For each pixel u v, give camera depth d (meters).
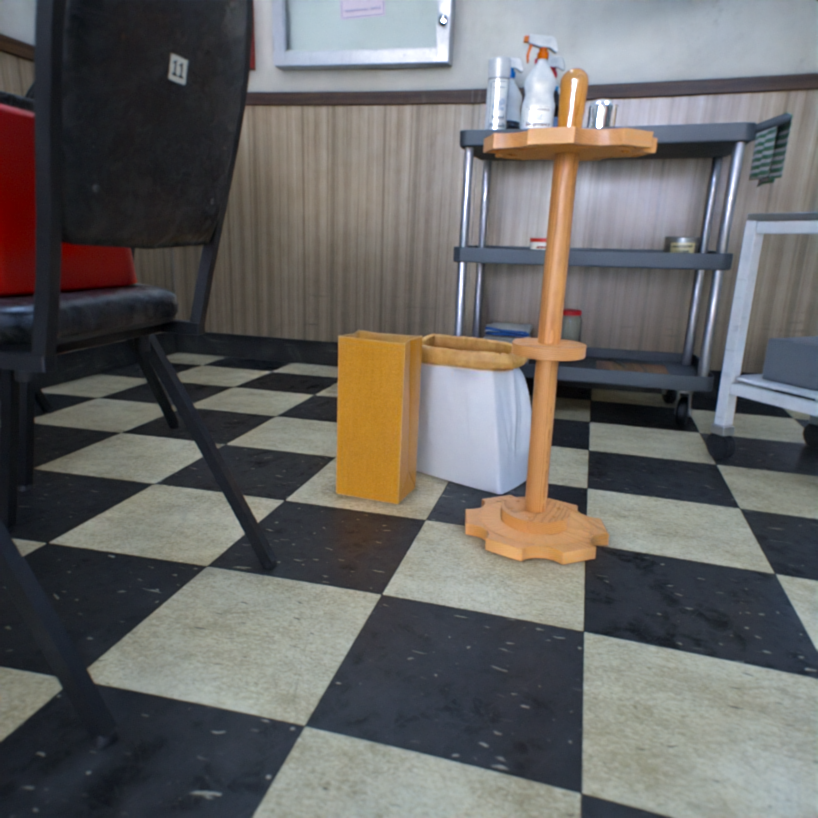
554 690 0.899
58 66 0.670
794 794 0.765
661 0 2.344
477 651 0.971
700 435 2.073
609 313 2.584
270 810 0.710
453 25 2.502
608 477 1.682
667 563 1.256
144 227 0.848
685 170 2.423
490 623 1.040
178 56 0.817
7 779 0.747
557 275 1.224
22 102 1.218
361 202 2.737
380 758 0.777
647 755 0.802
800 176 2.345
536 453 1.303
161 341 2.975
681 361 2.455
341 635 0.996
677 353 2.453
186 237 0.945
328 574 1.165
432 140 2.617
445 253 2.694
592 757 0.794
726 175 2.396
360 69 2.635
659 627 1.054
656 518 1.452
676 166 2.427
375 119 2.656
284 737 0.803
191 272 2.998
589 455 1.844
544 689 0.900
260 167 2.815
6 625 1.012
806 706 0.903
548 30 2.445
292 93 2.705
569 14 2.419
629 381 2.103
